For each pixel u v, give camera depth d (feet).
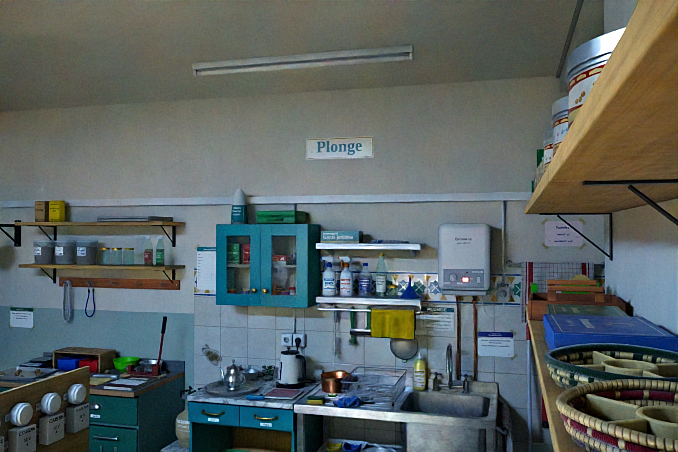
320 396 11.456
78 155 14.862
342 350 13.001
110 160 14.617
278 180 13.462
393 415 10.753
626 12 5.083
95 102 14.395
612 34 1.580
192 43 9.935
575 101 1.729
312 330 13.186
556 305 4.715
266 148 13.547
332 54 10.321
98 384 12.620
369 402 11.372
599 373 2.534
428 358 12.511
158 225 13.426
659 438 1.719
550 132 3.013
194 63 11.015
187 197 14.053
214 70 10.969
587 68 1.665
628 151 1.527
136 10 8.470
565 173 2.077
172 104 14.192
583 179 2.302
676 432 1.912
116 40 9.783
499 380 12.128
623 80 0.836
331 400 11.592
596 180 2.344
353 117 13.025
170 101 14.206
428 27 9.151
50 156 15.078
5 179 15.435
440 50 10.296
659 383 2.342
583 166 1.864
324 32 9.388
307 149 13.270
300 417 11.289
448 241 11.642
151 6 8.320
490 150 12.254
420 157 12.626
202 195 13.951
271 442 13.345
